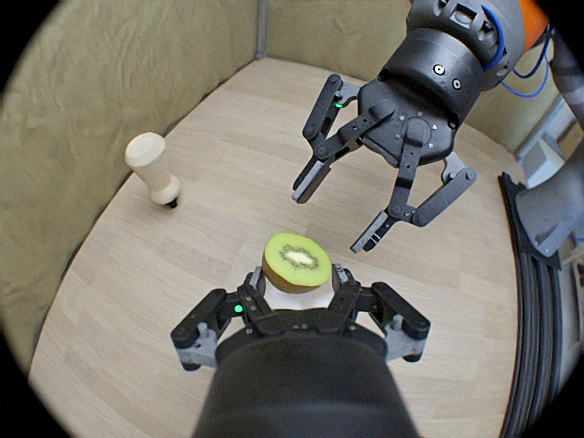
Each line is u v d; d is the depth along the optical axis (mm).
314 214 476
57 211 293
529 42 88
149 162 303
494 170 658
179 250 405
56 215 293
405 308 117
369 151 598
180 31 424
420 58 116
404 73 126
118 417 216
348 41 726
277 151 561
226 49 649
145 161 298
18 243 209
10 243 188
